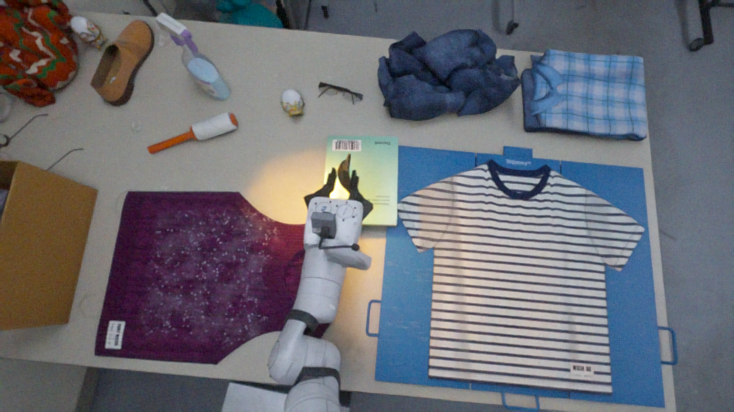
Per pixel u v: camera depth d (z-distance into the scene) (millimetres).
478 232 910
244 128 980
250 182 945
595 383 832
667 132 1949
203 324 846
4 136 955
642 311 876
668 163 1906
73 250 860
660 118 1967
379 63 977
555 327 859
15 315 723
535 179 949
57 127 971
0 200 834
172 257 881
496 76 902
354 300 879
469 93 979
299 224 903
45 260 786
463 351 843
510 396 836
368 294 883
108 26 1047
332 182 671
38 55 939
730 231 1826
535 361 841
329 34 1055
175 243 889
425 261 895
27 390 1278
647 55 2060
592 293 880
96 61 1020
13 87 897
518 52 1052
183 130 975
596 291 882
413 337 852
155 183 939
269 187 942
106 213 918
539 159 964
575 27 2095
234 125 956
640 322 870
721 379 1660
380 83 976
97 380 1610
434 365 835
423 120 996
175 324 845
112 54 992
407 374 833
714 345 1695
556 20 2104
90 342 846
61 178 818
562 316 866
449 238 906
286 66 1027
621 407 835
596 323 864
